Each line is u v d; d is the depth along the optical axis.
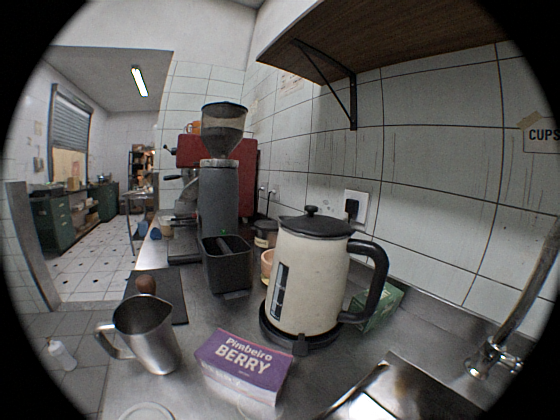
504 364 0.084
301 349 0.219
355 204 0.457
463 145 0.223
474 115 0.187
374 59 0.316
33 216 0.918
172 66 0.887
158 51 0.791
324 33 0.261
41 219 1.001
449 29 0.132
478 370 0.110
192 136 0.736
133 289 0.311
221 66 1.095
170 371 0.158
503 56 0.102
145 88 2.312
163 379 0.144
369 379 0.239
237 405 0.137
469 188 0.225
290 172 0.756
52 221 1.115
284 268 0.263
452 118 0.230
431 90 0.253
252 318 0.329
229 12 0.919
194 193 0.544
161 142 1.033
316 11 0.196
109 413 0.068
